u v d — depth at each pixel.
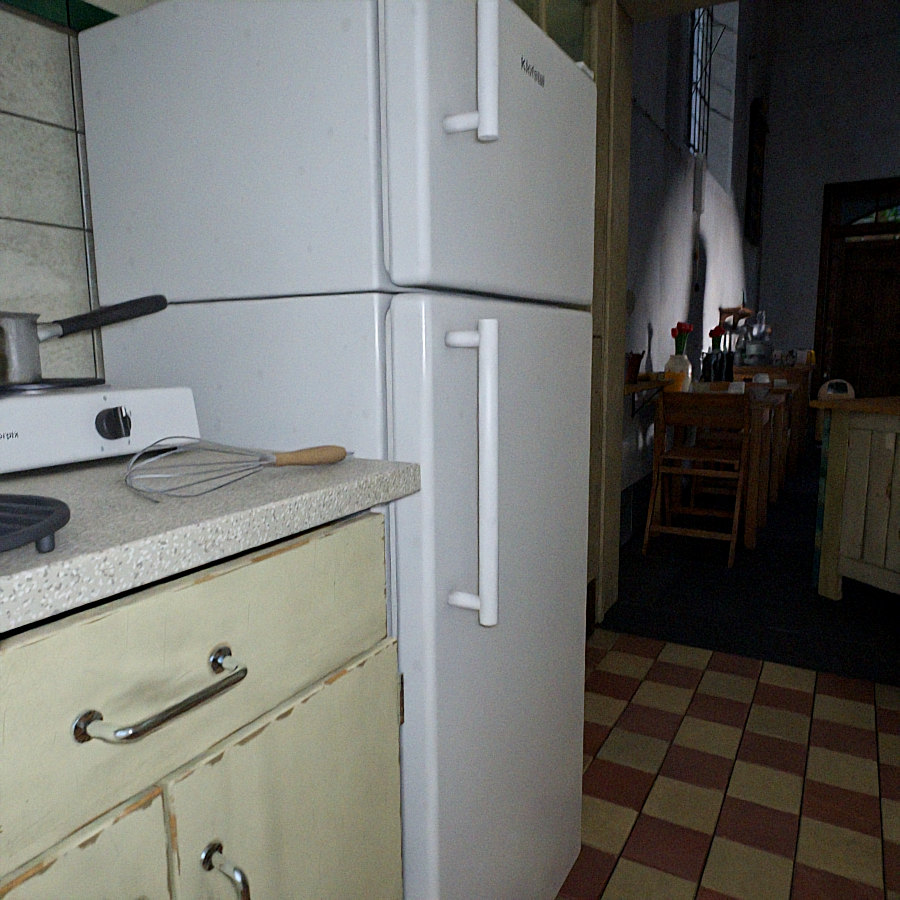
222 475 0.609
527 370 0.971
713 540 3.657
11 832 0.408
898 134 6.947
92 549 0.418
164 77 0.878
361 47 0.730
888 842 1.430
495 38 0.698
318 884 0.667
